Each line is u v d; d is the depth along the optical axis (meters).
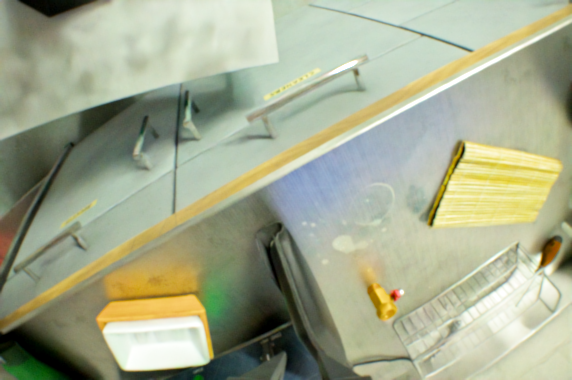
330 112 0.428
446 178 0.390
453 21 0.483
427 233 0.438
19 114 0.391
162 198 0.460
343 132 0.346
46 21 0.342
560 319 0.592
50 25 0.346
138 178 0.552
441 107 0.339
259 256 0.387
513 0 0.461
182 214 0.367
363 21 0.645
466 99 0.341
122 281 0.361
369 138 0.339
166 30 0.395
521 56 0.326
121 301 0.371
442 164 0.381
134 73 0.413
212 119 0.588
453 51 0.413
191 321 0.355
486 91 0.341
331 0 0.902
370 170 0.360
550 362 0.544
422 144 0.358
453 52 0.411
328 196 0.365
